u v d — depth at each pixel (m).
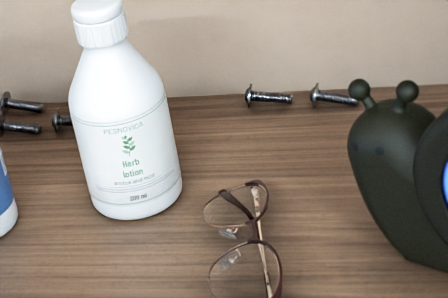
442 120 0.606
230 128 0.838
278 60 0.873
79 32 0.712
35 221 0.781
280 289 0.646
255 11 0.856
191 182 0.787
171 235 0.740
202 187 0.780
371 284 0.665
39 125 0.878
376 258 0.684
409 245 0.666
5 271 0.739
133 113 0.720
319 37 0.856
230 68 0.886
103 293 0.702
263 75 0.883
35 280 0.726
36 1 0.891
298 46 0.863
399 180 0.646
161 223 0.753
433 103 0.817
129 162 0.735
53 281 0.721
